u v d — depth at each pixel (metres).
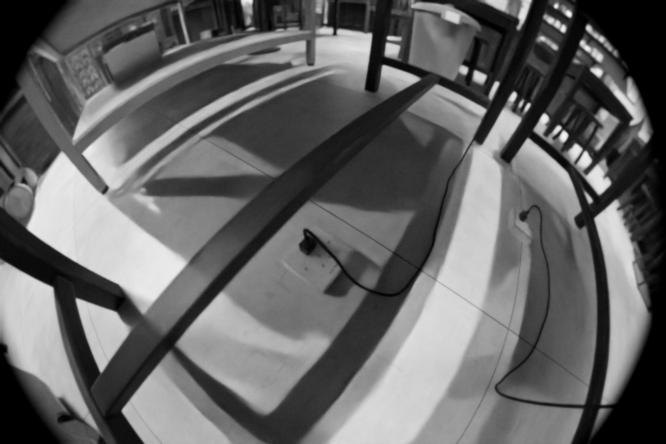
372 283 0.343
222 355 0.267
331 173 0.252
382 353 0.279
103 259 0.332
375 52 0.601
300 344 0.288
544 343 0.241
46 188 0.516
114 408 0.079
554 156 0.400
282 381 0.253
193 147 0.544
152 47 0.623
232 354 0.270
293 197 0.214
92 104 0.533
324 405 0.234
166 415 0.186
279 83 0.807
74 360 0.083
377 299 0.328
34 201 0.461
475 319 0.298
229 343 0.280
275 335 0.293
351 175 0.475
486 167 0.537
